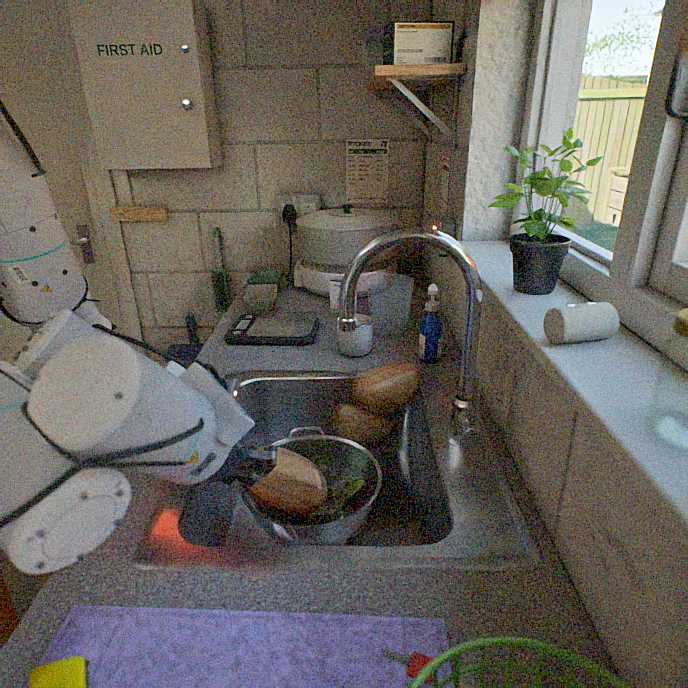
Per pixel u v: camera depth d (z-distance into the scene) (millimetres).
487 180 1129
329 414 1101
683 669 399
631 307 664
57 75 1687
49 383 415
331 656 511
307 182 1779
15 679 502
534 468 716
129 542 662
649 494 396
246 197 1803
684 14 127
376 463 880
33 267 658
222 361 1161
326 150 1737
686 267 594
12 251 638
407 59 1128
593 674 496
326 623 545
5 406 453
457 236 1222
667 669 419
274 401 1092
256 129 1714
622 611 487
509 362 825
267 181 1780
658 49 604
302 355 1183
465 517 688
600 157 744
